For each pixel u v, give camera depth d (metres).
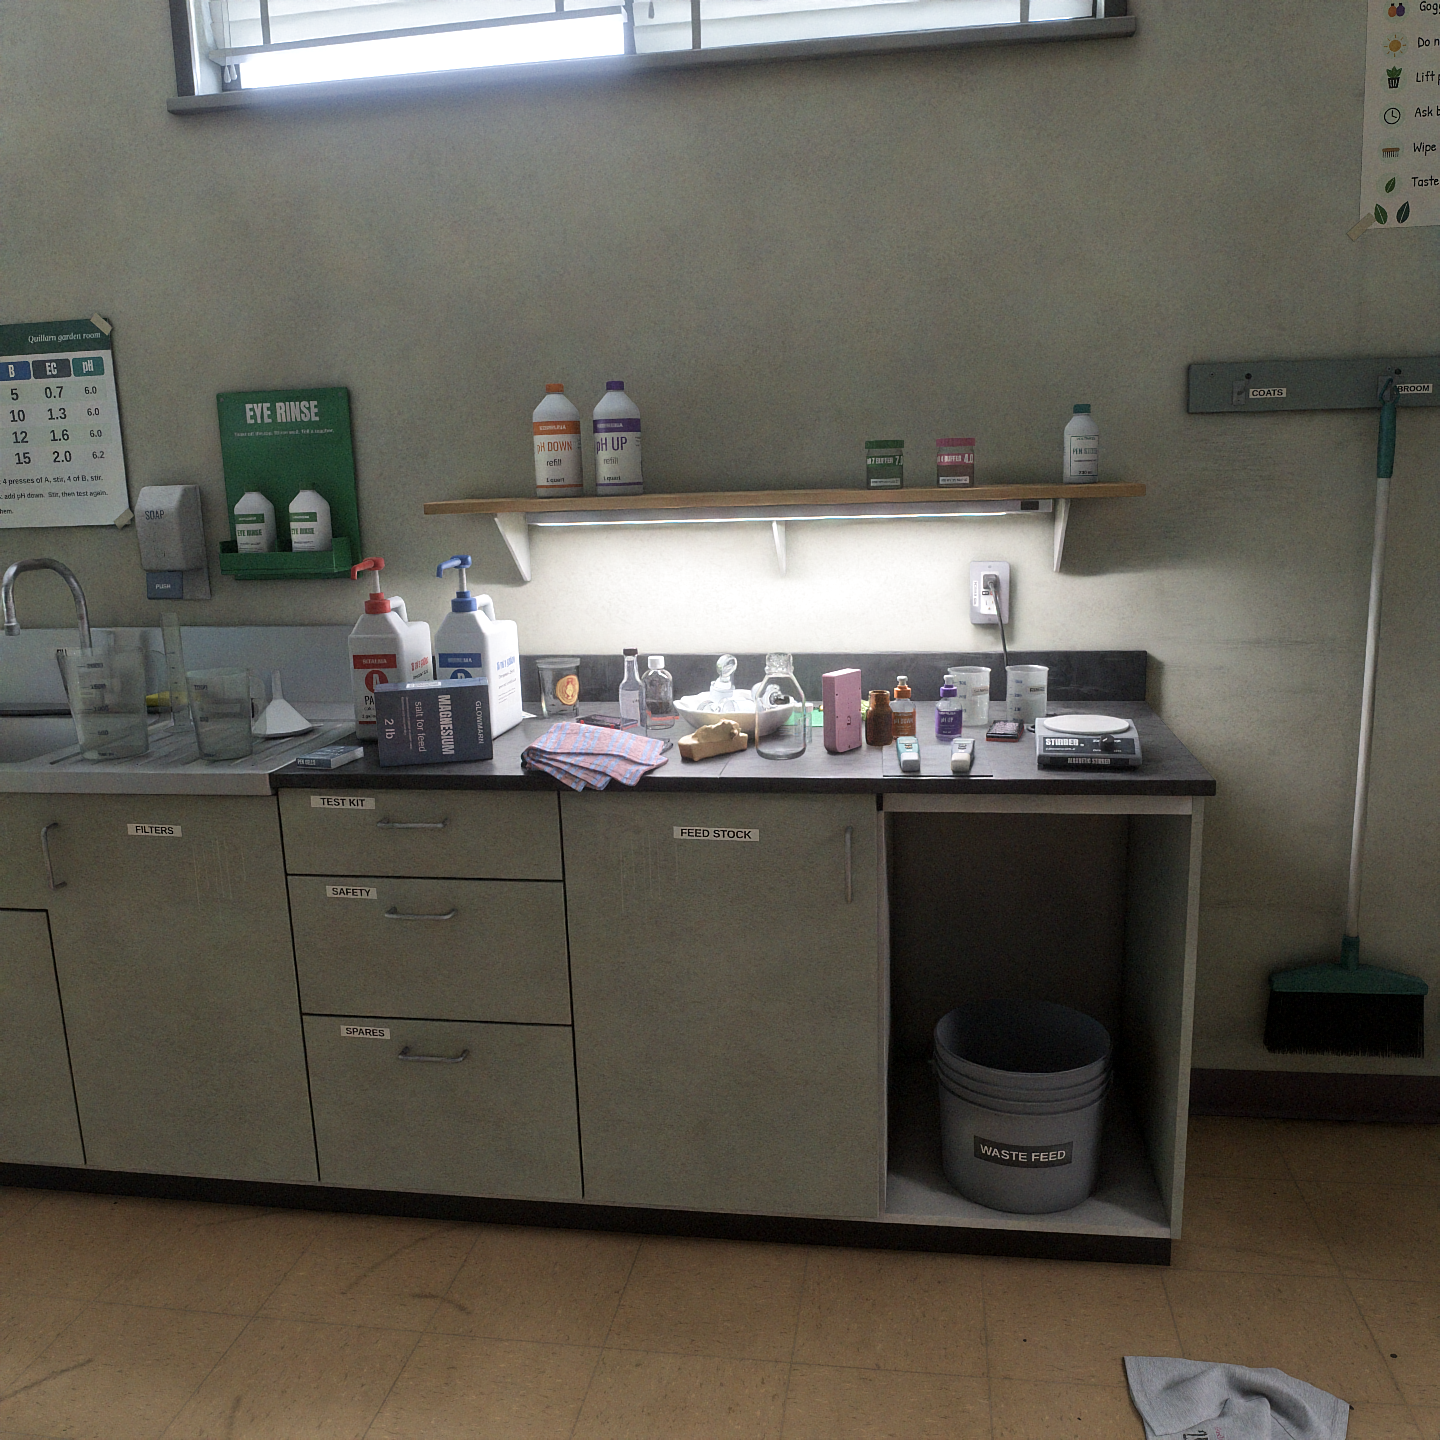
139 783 2.181
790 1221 2.283
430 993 2.199
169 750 2.354
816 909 2.058
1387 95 2.251
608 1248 2.295
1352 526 2.411
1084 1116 2.131
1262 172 2.310
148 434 2.751
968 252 2.418
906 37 2.324
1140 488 2.232
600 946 2.131
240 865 2.206
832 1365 1.976
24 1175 2.531
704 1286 2.180
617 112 2.464
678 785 2.031
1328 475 2.400
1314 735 2.502
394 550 2.718
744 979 2.103
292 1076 2.278
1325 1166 2.473
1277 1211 2.333
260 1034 2.270
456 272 2.576
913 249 2.432
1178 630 2.501
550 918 2.135
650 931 2.111
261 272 2.639
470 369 2.613
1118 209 2.361
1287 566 2.445
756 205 2.460
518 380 2.602
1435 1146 2.526
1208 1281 2.143
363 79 2.491
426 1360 2.014
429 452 2.662
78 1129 2.377
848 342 2.486
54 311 2.727
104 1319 2.129
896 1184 2.260
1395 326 2.328
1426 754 2.475
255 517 2.656
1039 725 2.111
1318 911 2.571
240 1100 2.306
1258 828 2.556
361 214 2.582
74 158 2.650
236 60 2.619
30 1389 1.963
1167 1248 2.181
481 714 2.174
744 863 2.061
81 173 2.655
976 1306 2.103
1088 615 2.522
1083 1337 2.018
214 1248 2.324
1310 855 2.551
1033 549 2.513
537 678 2.705
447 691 2.155
